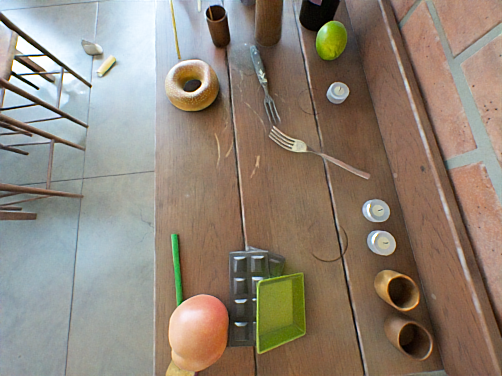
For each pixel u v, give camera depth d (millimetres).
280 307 282
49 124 1363
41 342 1074
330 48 352
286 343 286
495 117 208
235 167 346
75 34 1531
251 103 373
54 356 1059
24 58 1248
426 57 279
